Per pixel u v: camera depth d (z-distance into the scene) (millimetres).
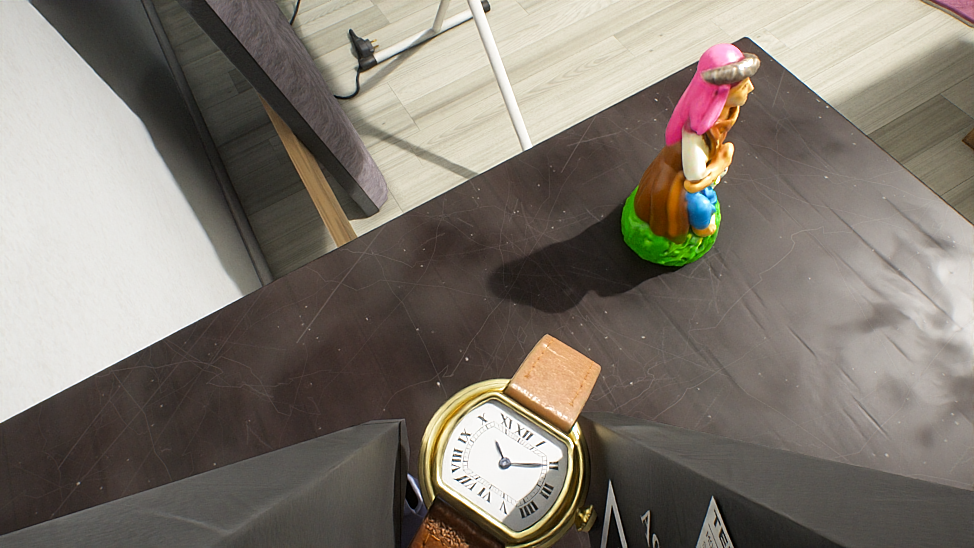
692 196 241
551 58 1451
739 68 200
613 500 80
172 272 698
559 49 1463
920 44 1360
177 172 977
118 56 1012
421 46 1514
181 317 649
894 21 1400
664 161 241
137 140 851
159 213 770
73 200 545
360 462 72
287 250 1264
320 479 55
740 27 1439
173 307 642
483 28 1047
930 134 1245
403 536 181
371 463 79
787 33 1415
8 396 332
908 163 1217
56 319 417
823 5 1446
